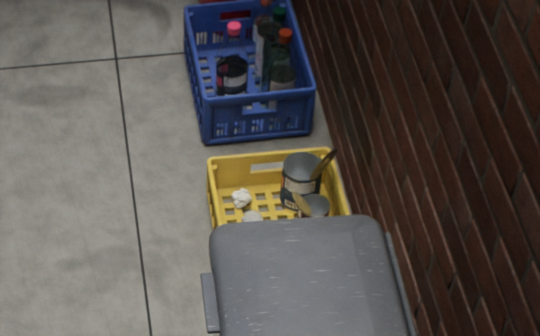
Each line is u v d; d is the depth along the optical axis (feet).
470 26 6.255
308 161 9.469
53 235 9.509
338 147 9.791
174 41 10.984
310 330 6.560
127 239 9.454
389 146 8.162
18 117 10.404
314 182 9.269
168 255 9.332
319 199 9.315
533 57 5.451
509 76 5.777
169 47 10.933
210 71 10.641
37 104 10.503
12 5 11.410
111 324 8.919
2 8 11.386
